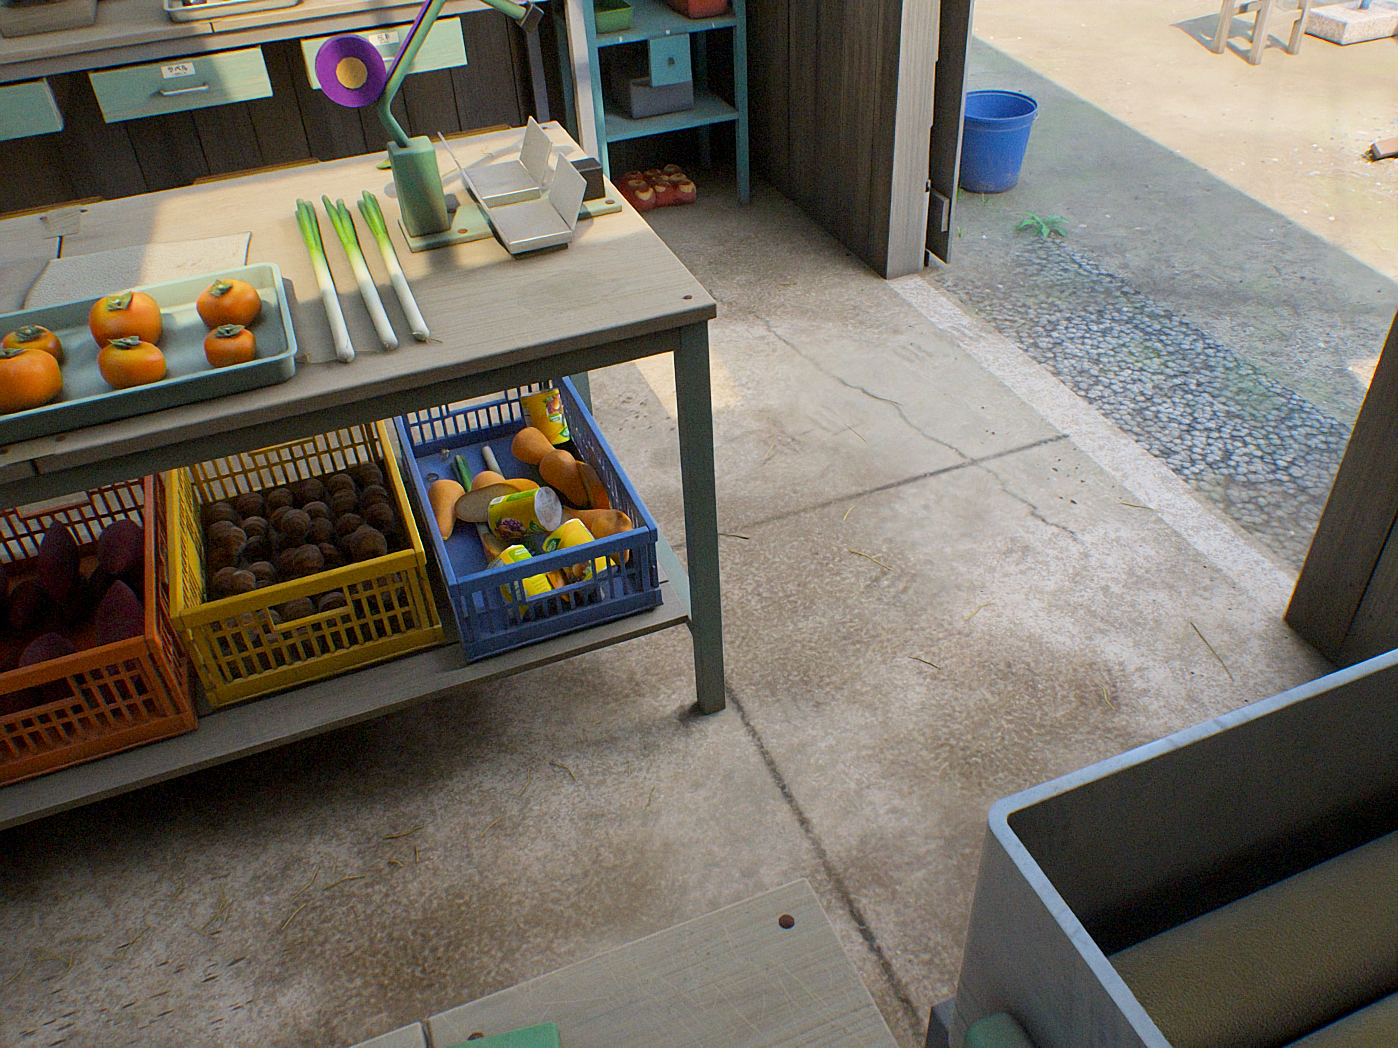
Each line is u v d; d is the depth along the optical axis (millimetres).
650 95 3395
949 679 2002
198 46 2649
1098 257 3246
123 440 1293
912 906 1656
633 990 777
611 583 1822
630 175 3690
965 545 2283
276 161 3418
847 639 2090
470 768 1892
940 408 2672
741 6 3261
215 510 2046
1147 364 2786
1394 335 1707
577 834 1780
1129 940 954
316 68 1494
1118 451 2509
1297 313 2950
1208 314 2965
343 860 1760
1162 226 3386
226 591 1894
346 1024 1551
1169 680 1977
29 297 1573
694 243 3430
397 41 2798
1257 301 3007
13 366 1293
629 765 1877
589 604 1833
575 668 2062
